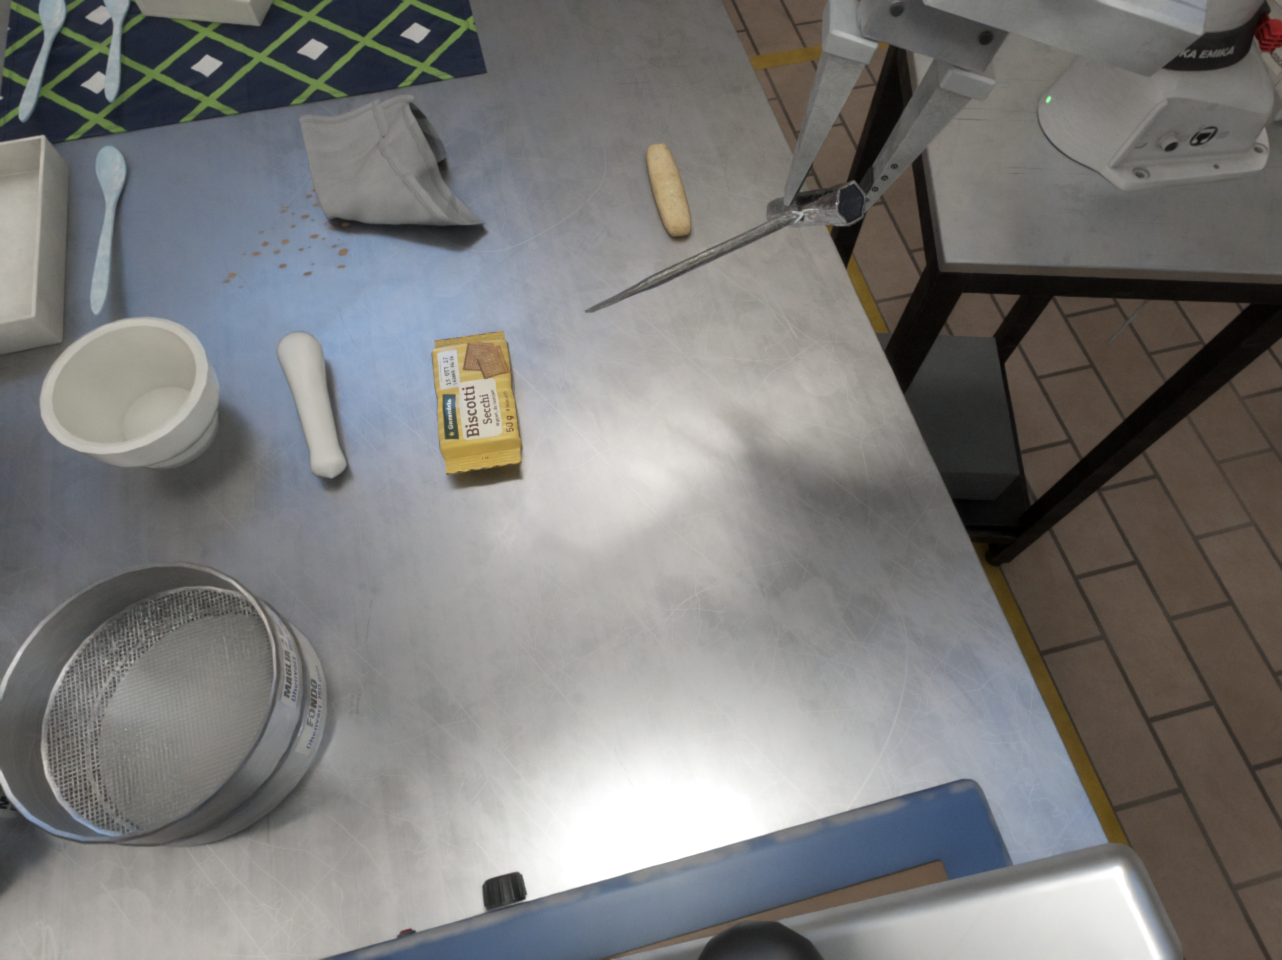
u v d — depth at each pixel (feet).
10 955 1.553
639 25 2.723
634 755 1.719
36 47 2.649
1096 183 2.658
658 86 2.597
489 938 1.371
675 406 2.088
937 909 0.749
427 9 2.746
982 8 0.913
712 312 2.217
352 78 2.596
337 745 1.723
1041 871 0.720
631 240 2.323
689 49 2.674
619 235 2.331
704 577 1.890
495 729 1.740
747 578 1.890
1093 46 0.934
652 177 2.387
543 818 1.665
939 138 2.741
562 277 2.264
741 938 0.727
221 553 1.906
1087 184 2.656
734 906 1.395
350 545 1.917
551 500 1.972
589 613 1.851
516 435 1.956
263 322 2.191
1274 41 2.338
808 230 2.345
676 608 1.858
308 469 2.002
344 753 1.716
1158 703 4.525
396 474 1.998
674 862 1.434
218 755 1.542
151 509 1.953
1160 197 2.634
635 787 1.692
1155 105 2.446
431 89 2.583
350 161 2.433
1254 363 5.506
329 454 1.931
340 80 2.593
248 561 1.898
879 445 2.044
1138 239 2.557
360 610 1.850
